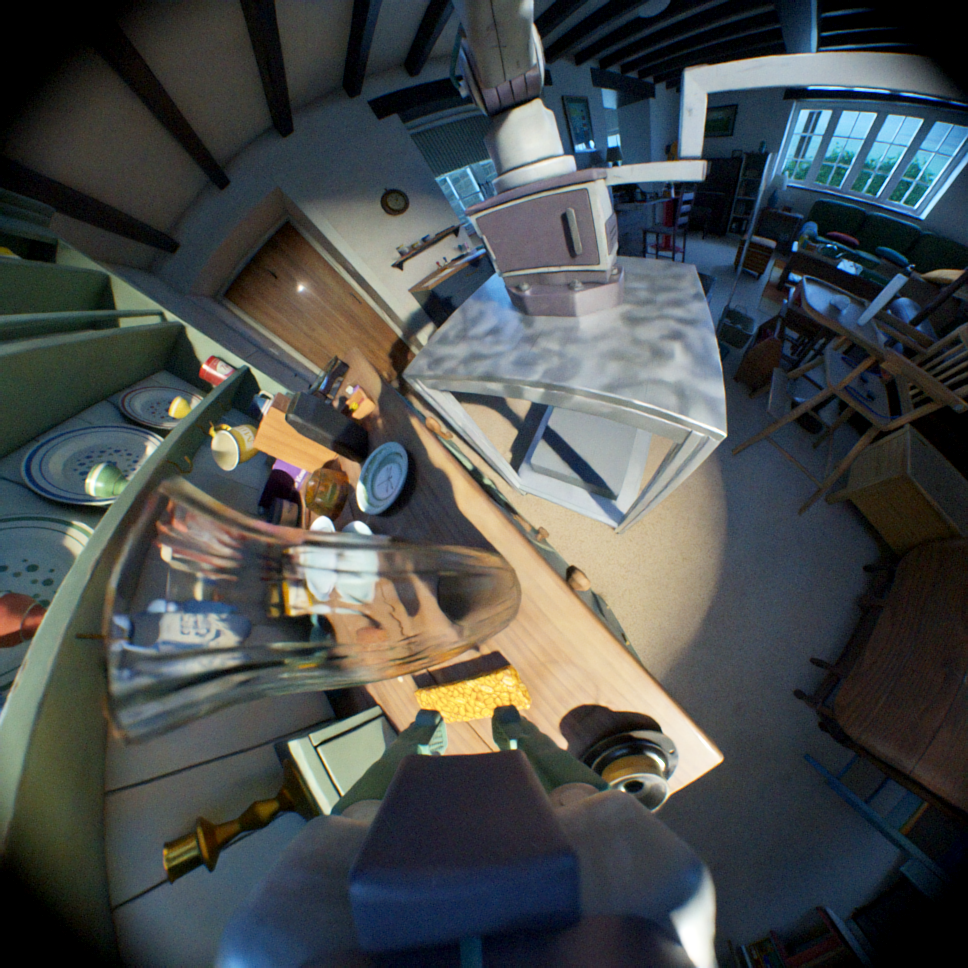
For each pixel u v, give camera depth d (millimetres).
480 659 165
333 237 598
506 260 237
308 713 166
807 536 383
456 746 134
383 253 876
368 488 277
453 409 530
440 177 681
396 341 1838
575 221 133
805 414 441
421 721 82
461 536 212
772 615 398
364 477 279
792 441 508
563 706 123
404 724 161
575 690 126
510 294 315
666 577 739
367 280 967
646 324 219
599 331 247
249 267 507
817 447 392
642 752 66
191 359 223
